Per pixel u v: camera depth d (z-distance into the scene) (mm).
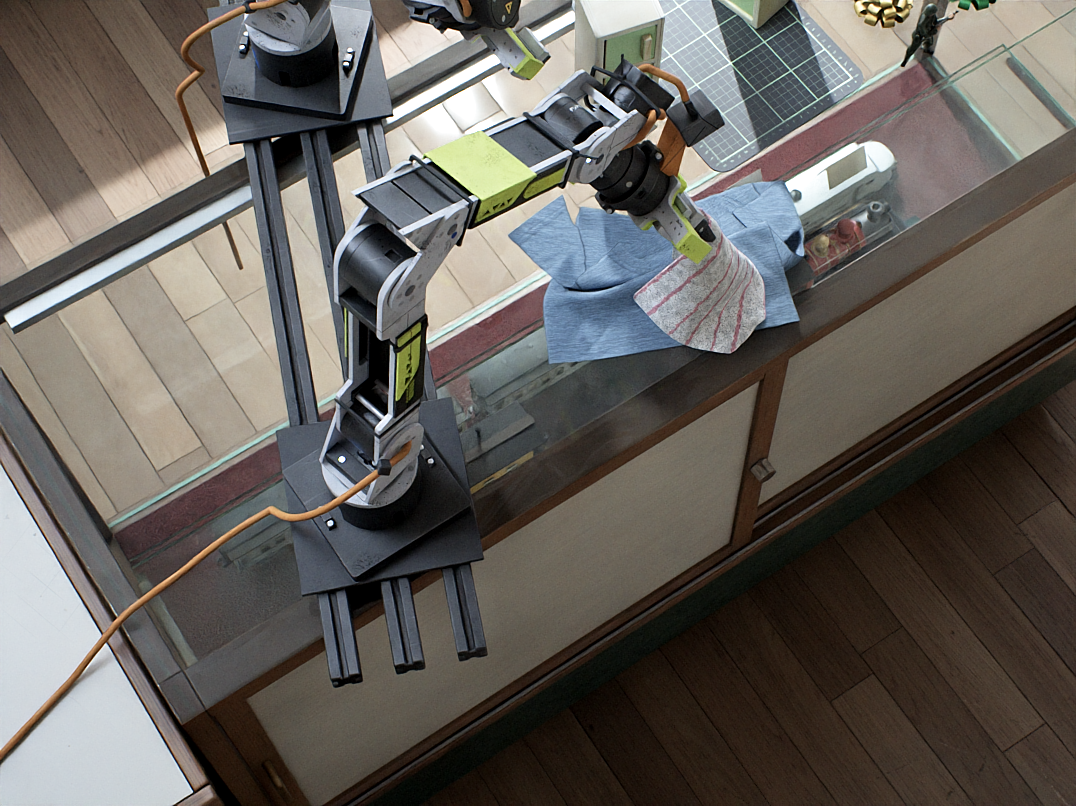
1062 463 2988
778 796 2766
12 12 3361
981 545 2930
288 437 1932
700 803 2762
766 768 2783
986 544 2931
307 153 2084
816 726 2810
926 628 2874
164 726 1873
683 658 2854
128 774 1854
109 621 1919
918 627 2874
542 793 2769
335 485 1819
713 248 1897
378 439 1733
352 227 1553
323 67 2085
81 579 1939
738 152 2115
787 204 2072
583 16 1957
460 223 1549
